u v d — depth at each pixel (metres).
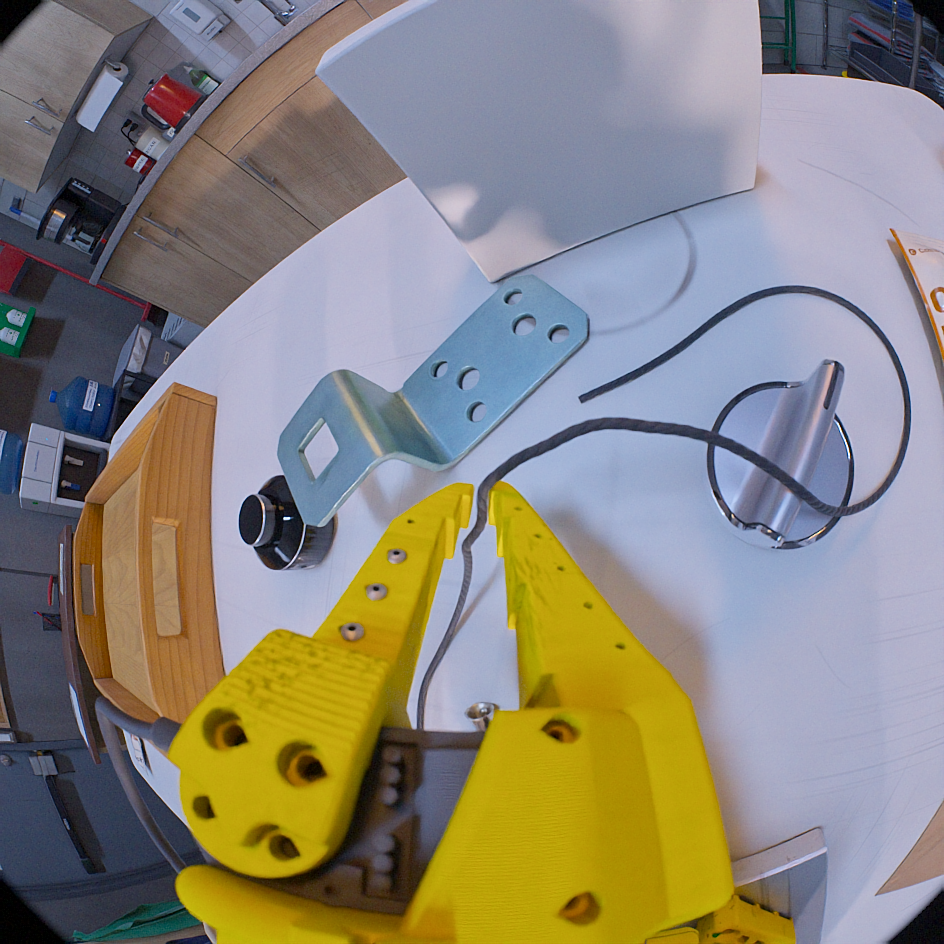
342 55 0.060
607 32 0.060
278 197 1.000
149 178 0.687
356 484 0.128
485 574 0.147
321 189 1.021
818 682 0.083
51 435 0.898
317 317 0.231
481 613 0.144
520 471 0.149
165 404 0.231
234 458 0.244
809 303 0.107
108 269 0.957
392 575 0.067
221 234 1.063
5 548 0.750
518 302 0.159
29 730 0.536
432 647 0.150
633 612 0.120
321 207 1.094
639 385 0.134
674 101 0.083
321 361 0.217
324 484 0.133
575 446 0.141
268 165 0.865
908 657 0.065
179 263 1.108
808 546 0.096
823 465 0.090
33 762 0.464
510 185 0.119
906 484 0.079
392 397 0.172
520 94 0.083
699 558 0.114
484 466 0.156
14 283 0.760
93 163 0.774
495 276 0.167
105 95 0.432
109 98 0.455
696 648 0.107
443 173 0.109
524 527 0.081
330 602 0.178
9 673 0.572
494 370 0.157
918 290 0.079
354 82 0.070
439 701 0.143
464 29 0.059
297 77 0.607
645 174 0.117
